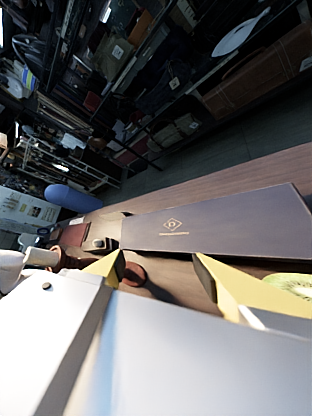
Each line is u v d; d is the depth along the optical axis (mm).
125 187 1723
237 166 211
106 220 450
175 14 1316
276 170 174
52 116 2597
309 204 143
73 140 2942
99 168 1781
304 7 870
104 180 1696
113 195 1890
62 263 192
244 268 162
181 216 216
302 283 117
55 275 74
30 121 2831
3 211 2182
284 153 174
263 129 782
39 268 829
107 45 656
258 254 136
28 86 1697
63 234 746
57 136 2909
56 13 564
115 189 1913
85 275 78
